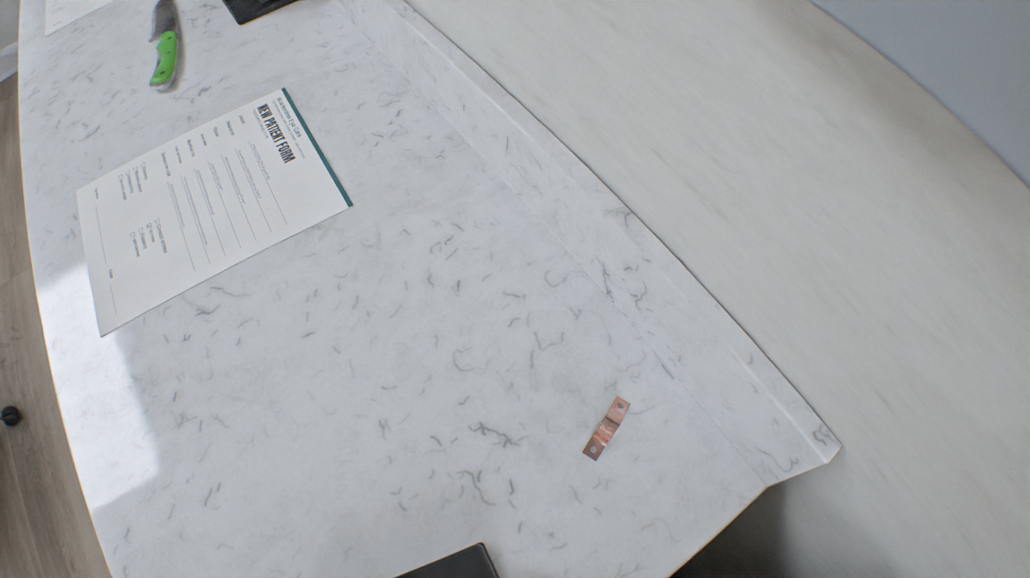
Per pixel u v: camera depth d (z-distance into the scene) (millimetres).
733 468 401
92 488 389
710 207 335
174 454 407
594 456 408
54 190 550
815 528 390
